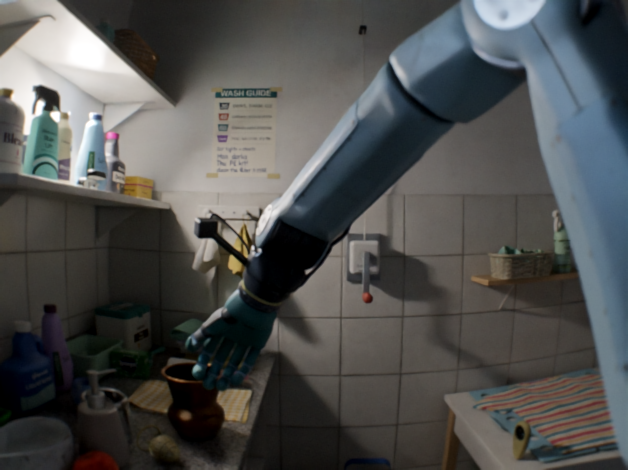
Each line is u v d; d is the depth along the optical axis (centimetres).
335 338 134.0
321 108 143.3
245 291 52.3
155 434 68.1
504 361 133.1
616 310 17.0
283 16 147.2
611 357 17.5
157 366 110.3
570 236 22.2
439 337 134.2
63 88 106.1
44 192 73.5
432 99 32.1
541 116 22.9
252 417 82.3
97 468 45.0
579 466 71.9
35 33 75.8
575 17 20.5
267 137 141.9
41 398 67.7
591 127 19.4
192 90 143.8
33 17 68.8
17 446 48.6
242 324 55.2
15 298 80.8
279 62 145.1
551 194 140.2
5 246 79.0
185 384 68.0
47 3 64.6
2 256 77.5
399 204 139.3
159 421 74.4
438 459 128.4
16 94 83.6
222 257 136.8
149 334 126.4
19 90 84.7
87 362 88.7
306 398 131.4
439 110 32.4
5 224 79.6
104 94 123.1
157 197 138.8
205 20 146.9
